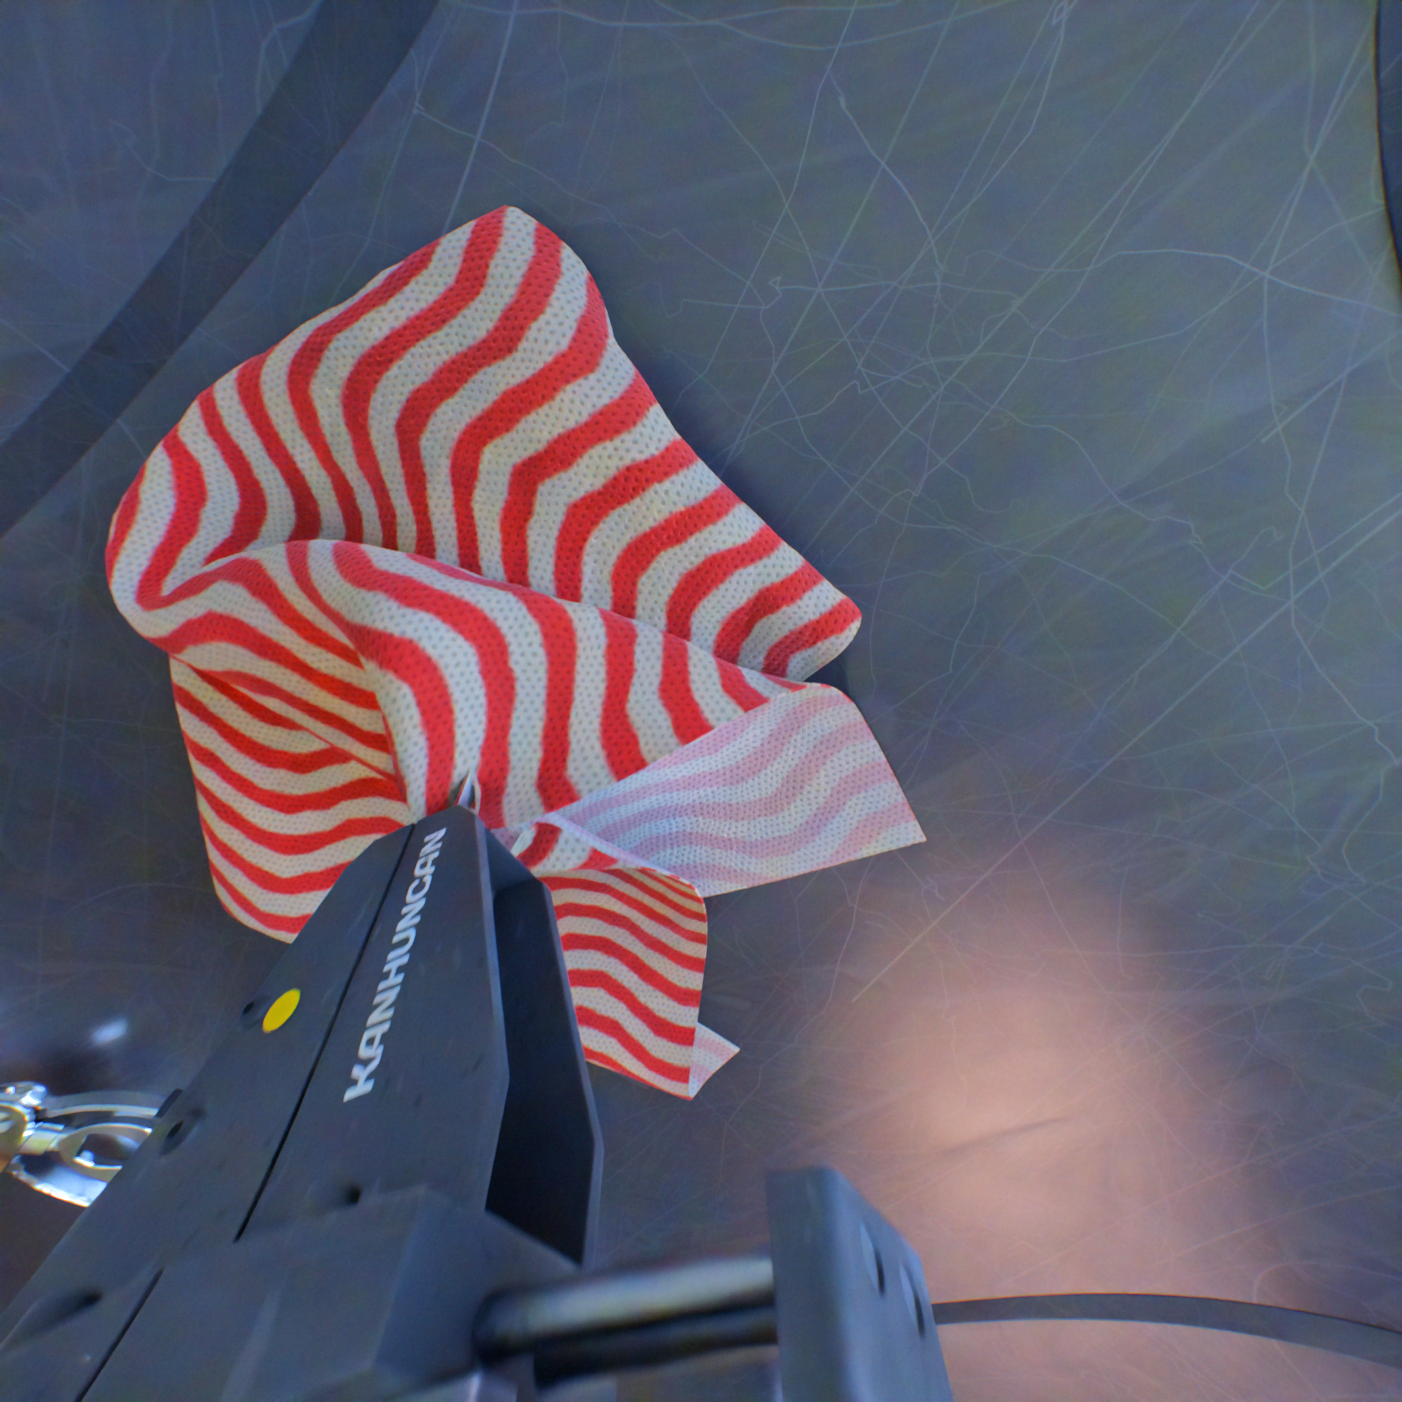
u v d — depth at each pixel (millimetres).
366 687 183
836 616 179
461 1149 85
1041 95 140
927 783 209
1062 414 162
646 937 255
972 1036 250
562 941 263
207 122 169
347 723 192
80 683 252
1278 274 146
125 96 171
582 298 161
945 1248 305
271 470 191
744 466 179
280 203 172
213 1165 103
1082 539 173
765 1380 379
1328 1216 253
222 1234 94
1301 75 137
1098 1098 252
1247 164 141
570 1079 112
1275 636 175
